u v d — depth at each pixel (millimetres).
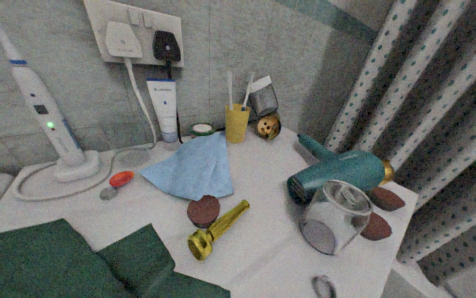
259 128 499
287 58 546
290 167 376
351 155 288
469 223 362
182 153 322
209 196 244
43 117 222
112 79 303
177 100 395
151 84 305
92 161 289
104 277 146
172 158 345
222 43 391
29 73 200
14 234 187
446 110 375
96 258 166
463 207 374
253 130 546
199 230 188
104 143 347
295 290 173
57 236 177
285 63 552
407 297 468
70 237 181
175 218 231
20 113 256
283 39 496
